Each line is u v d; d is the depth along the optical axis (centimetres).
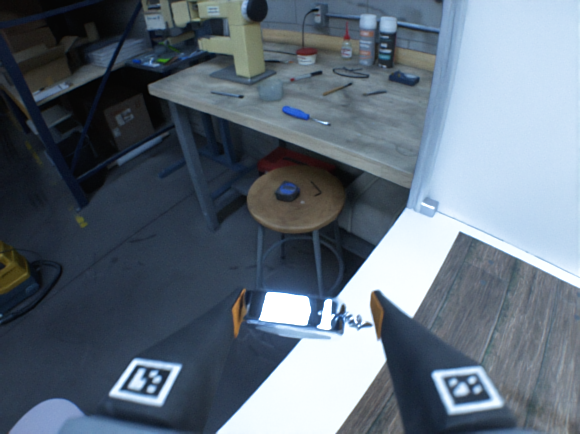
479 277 51.1
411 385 8.7
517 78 39.5
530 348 40.2
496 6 35.5
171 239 184.1
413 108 92.8
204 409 9.0
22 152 296.4
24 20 134.5
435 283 51.2
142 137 280.4
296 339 135.1
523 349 40.3
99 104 253.3
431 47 114.7
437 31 107.3
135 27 244.9
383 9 117.3
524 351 40.1
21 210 216.3
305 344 45.2
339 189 111.4
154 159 252.5
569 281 47.8
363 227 143.3
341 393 39.5
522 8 33.5
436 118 49.8
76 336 136.8
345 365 42.4
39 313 146.0
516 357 39.6
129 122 262.7
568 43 32.2
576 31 30.9
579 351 38.2
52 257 177.0
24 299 152.7
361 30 115.7
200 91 113.1
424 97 98.9
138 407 6.8
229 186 211.6
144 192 220.0
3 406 108.5
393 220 130.3
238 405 114.6
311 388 40.3
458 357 8.7
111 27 273.5
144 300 153.0
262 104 99.6
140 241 184.1
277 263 167.0
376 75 115.2
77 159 204.1
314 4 130.6
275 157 175.6
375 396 38.7
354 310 48.9
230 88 112.6
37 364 123.9
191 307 149.5
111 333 138.8
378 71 118.6
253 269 165.0
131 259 173.8
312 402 38.9
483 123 47.3
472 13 38.3
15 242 188.8
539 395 34.8
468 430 6.4
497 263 52.8
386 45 113.0
